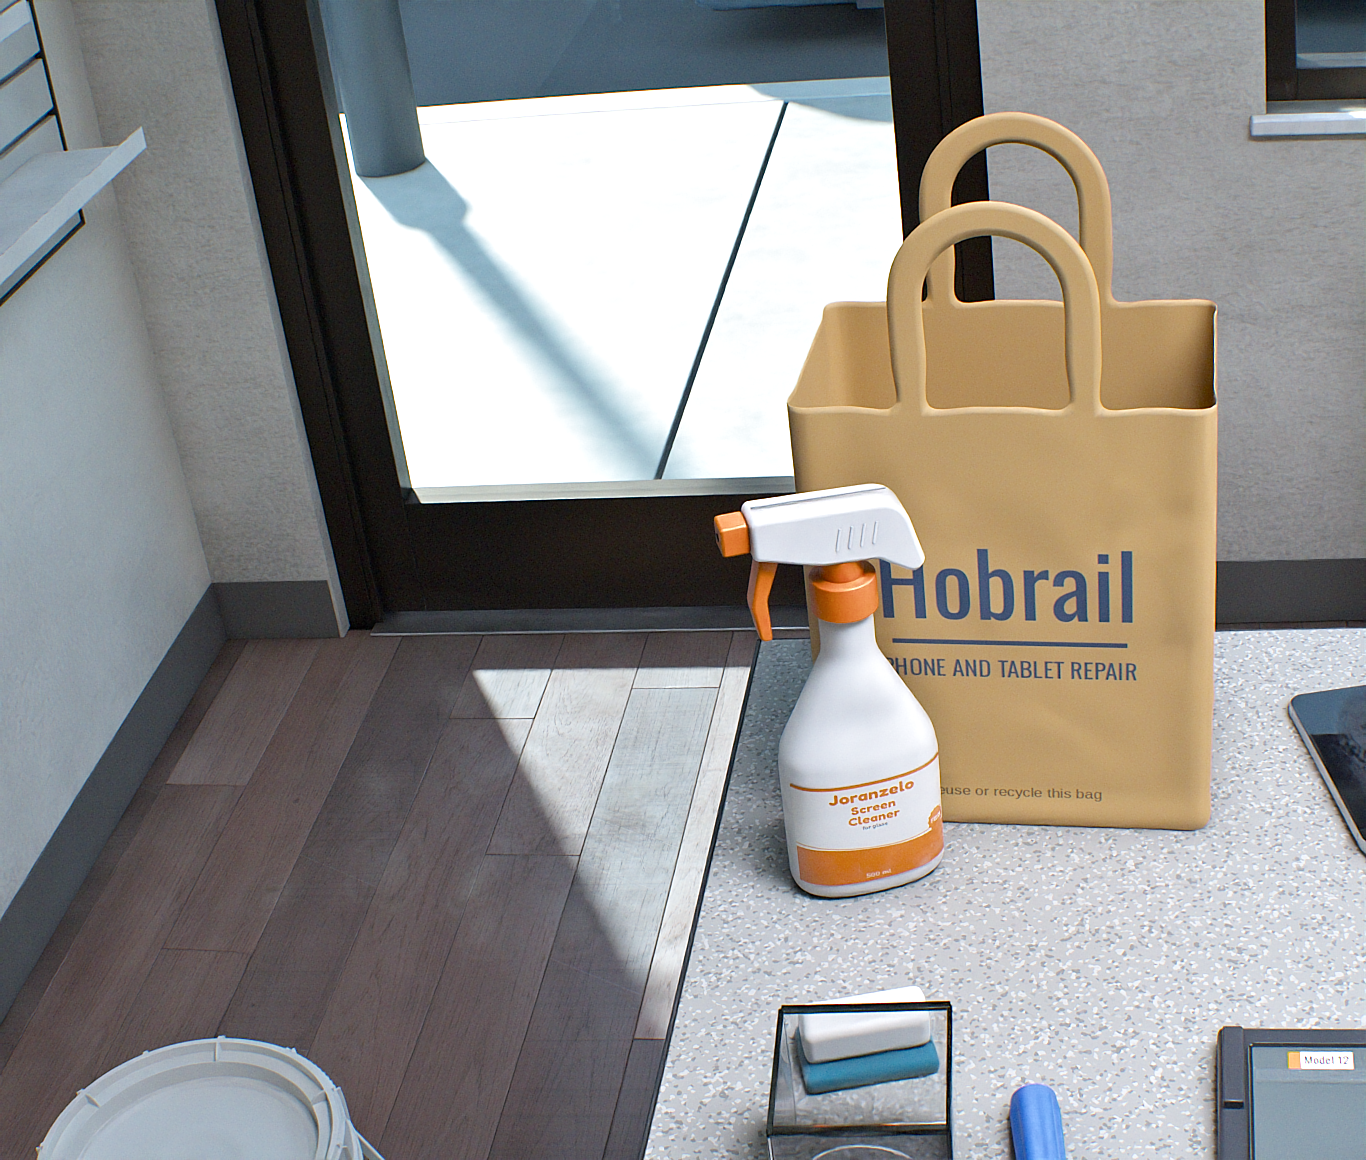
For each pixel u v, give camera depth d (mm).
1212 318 1079
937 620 1067
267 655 3157
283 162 2817
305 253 2890
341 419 3026
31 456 2607
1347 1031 938
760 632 1018
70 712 2698
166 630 3000
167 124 2777
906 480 1029
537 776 2807
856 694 1032
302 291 2915
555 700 2960
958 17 2569
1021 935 1046
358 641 3161
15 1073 2395
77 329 2735
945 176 1074
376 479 3080
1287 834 1086
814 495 1001
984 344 1119
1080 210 1067
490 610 3184
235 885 2672
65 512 2697
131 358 2898
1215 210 2614
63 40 2686
